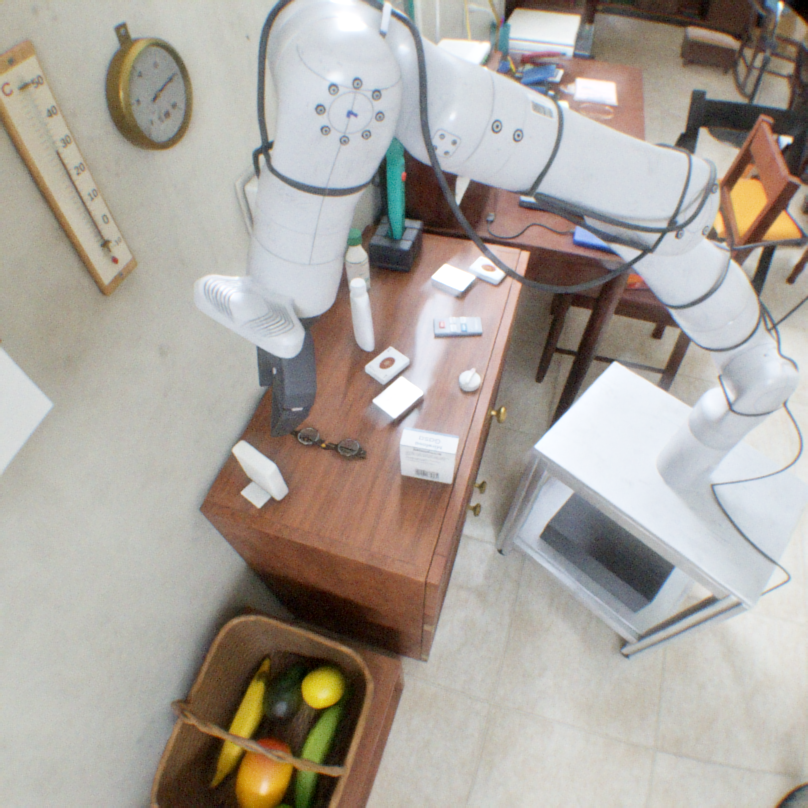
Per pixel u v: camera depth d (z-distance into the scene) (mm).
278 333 349
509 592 1377
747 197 1664
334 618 1092
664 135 2862
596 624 1315
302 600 1035
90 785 599
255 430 782
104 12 366
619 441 961
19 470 420
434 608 738
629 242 389
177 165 516
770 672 1203
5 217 349
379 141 273
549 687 1232
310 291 371
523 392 1772
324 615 1103
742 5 3810
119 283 474
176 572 715
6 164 336
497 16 1376
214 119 550
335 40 226
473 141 299
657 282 521
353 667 821
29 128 336
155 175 490
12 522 423
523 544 1313
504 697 1225
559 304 1477
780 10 2143
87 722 577
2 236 351
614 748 1139
